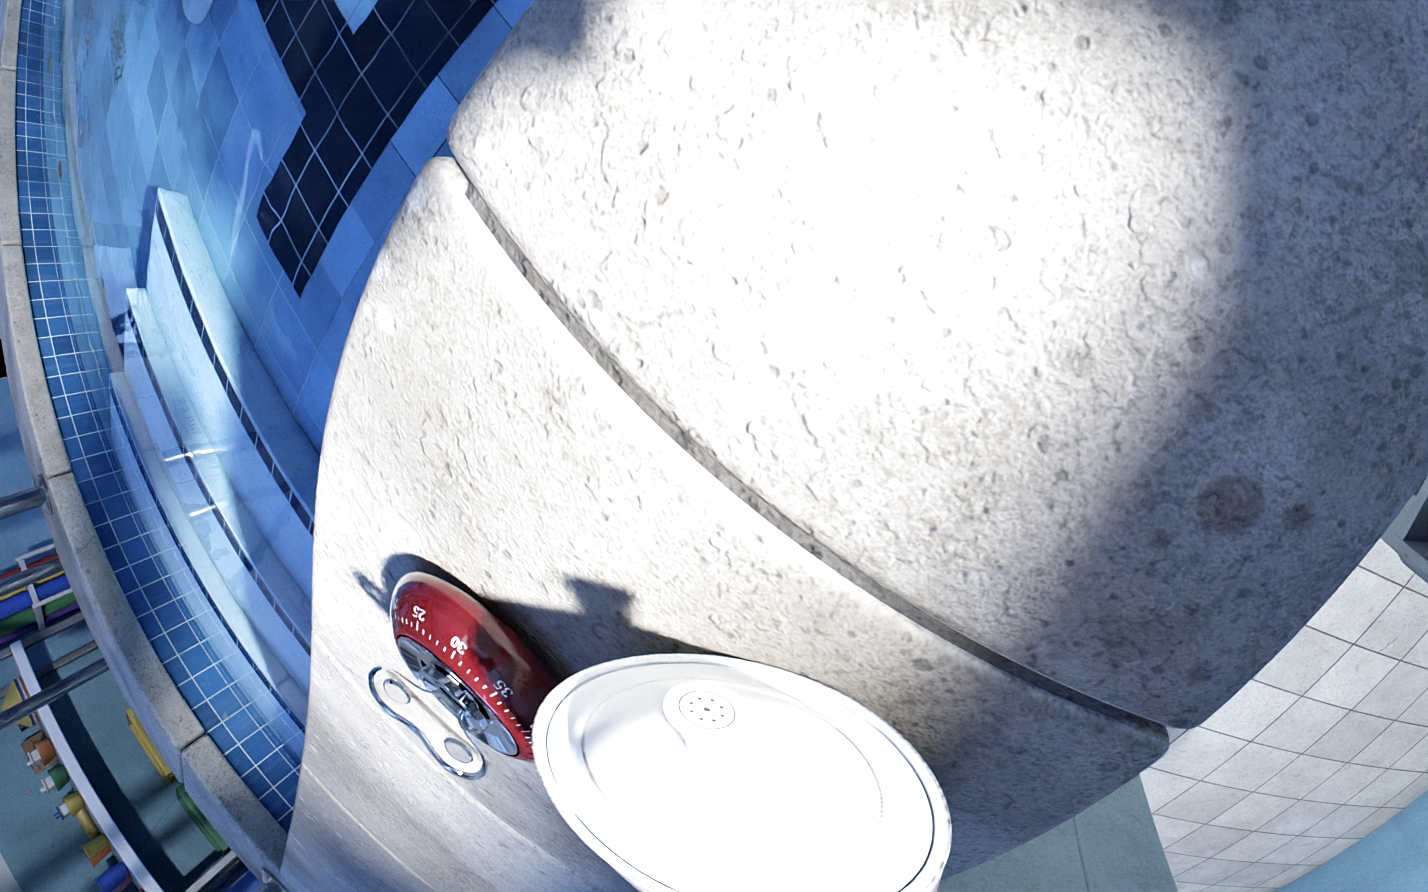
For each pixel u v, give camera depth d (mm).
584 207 137
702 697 71
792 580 123
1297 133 171
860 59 158
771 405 135
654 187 142
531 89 141
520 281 131
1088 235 157
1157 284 157
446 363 115
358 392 100
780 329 140
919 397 142
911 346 144
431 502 98
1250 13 176
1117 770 117
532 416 119
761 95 152
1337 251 165
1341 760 758
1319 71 175
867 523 131
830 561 130
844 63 157
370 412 100
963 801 106
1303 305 160
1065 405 146
